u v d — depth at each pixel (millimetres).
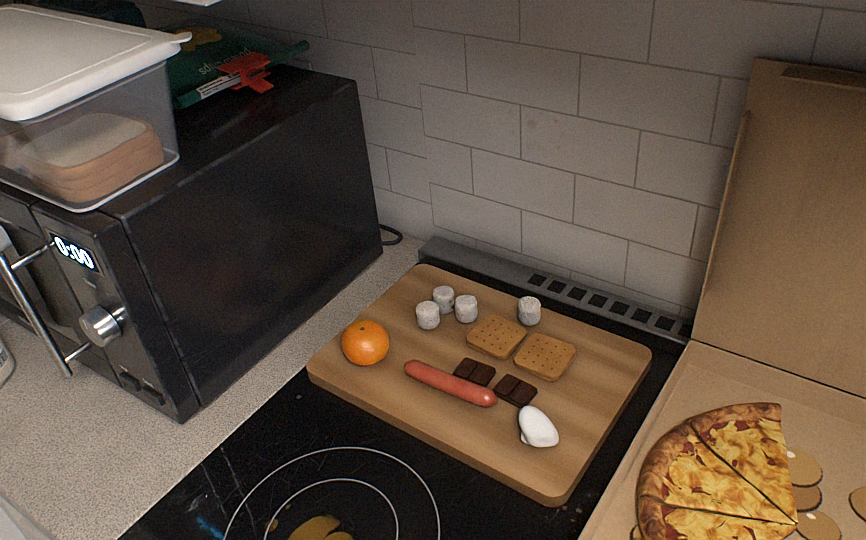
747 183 715
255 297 857
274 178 824
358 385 845
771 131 680
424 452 782
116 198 700
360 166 951
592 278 945
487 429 779
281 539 711
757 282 755
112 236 670
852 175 657
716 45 687
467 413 799
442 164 987
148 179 726
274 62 906
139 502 758
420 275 1005
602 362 845
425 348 887
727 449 742
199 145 779
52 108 598
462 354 874
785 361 777
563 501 716
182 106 804
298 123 830
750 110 683
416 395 826
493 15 809
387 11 893
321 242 930
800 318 746
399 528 711
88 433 841
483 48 842
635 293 917
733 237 749
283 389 874
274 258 864
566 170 871
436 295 921
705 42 691
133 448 818
